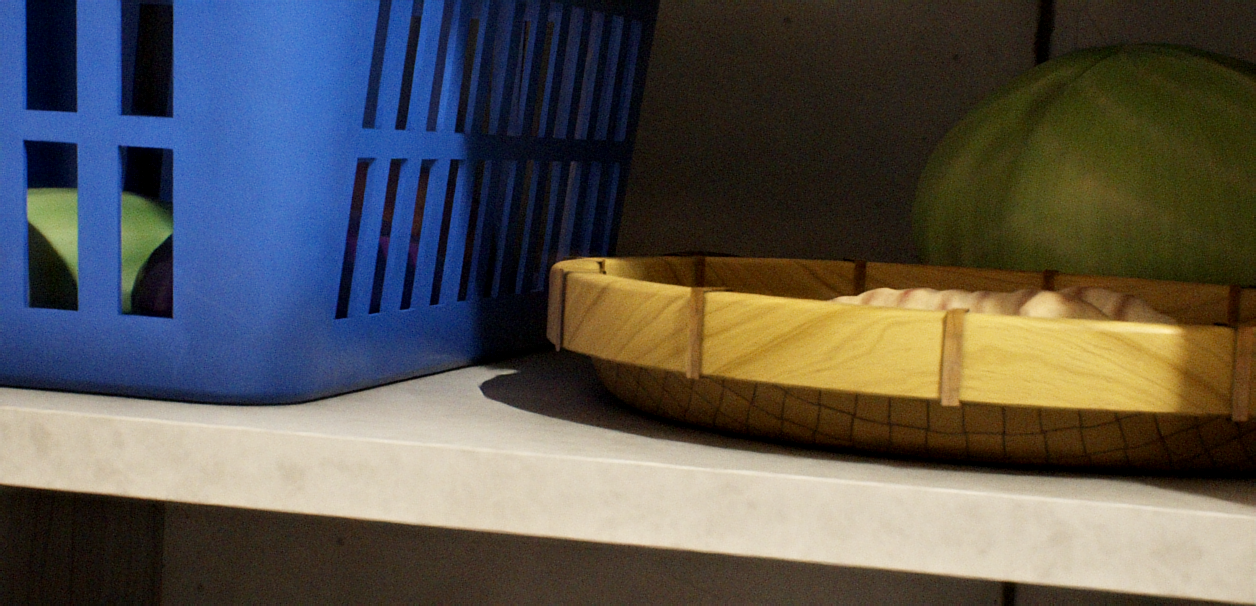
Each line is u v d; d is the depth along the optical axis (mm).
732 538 542
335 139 607
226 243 599
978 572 529
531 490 553
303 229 604
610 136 838
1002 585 1057
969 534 529
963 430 562
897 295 614
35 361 615
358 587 1127
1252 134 825
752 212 1076
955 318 547
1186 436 562
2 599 1008
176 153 598
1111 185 815
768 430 586
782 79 1070
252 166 596
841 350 557
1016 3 1045
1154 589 520
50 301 662
